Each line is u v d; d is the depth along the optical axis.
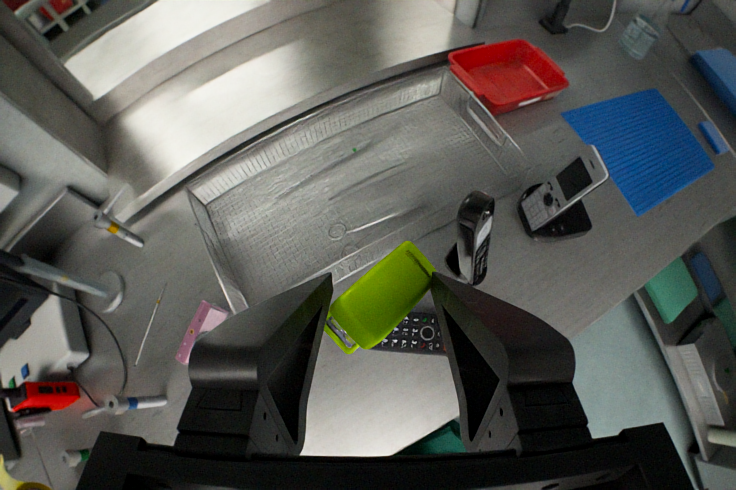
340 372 0.453
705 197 0.523
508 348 0.076
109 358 0.441
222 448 0.063
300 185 0.486
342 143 0.499
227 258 0.468
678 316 1.242
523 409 0.072
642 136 0.530
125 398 0.347
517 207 0.473
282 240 0.474
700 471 1.218
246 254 0.470
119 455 0.059
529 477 0.062
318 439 0.440
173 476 0.058
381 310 0.126
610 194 0.507
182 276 0.462
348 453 0.439
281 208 0.480
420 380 0.455
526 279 0.479
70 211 0.421
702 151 0.540
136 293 0.456
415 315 0.437
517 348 0.076
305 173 0.489
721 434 1.094
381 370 0.455
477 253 0.373
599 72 0.555
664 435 0.067
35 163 0.315
